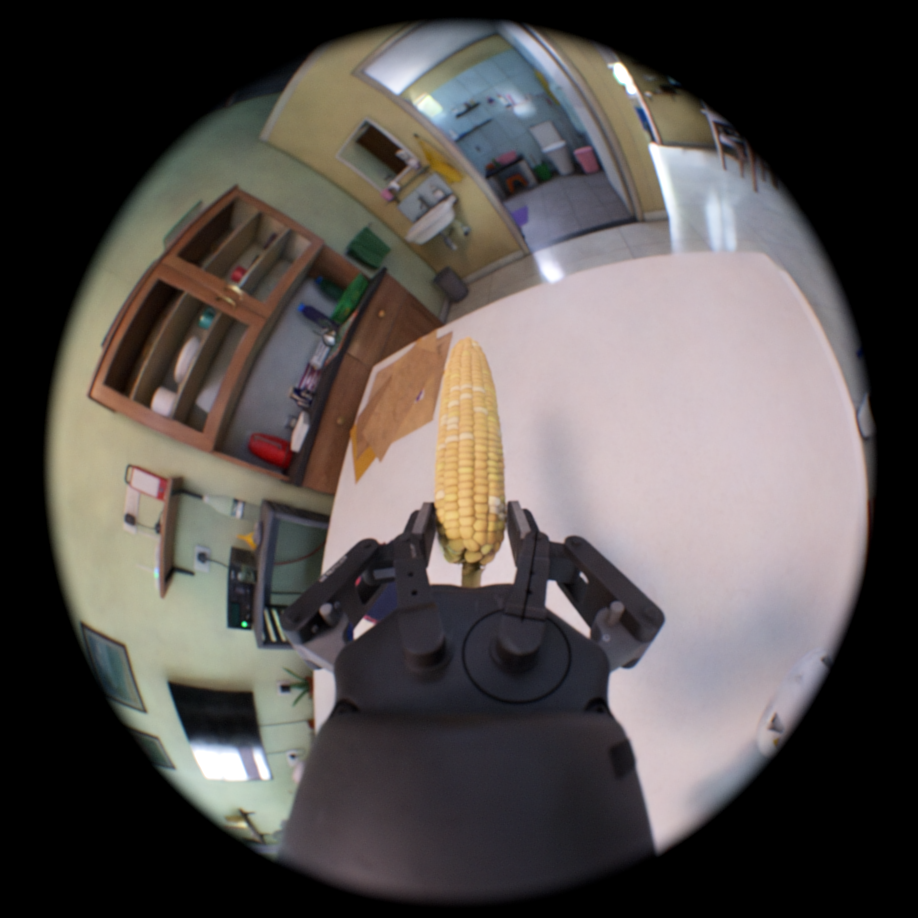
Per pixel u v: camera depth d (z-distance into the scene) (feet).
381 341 3.611
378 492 2.013
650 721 0.441
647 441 0.845
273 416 3.333
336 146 2.294
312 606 0.221
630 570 0.758
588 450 1.017
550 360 1.280
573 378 1.158
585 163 4.345
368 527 1.974
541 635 0.171
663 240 2.757
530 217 5.964
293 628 0.187
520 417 1.311
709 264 0.652
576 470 1.031
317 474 2.850
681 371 0.780
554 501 1.059
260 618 1.975
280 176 2.217
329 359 3.283
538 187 6.496
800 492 0.287
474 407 0.507
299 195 2.808
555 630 0.200
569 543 0.329
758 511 0.443
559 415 1.160
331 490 3.001
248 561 2.413
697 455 0.682
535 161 5.982
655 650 0.576
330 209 3.533
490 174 6.728
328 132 1.830
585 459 1.016
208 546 2.362
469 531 0.410
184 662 1.404
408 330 4.081
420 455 1.778
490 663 0.174
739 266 0.491
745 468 0.518
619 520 0.848
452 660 0.179
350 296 3.313
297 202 2.844
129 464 1.134
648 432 0.849
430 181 3.583
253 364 2.968
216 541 2.489
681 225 2.408
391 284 3.690
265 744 1.926
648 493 0.795
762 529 0.413
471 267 6.127
